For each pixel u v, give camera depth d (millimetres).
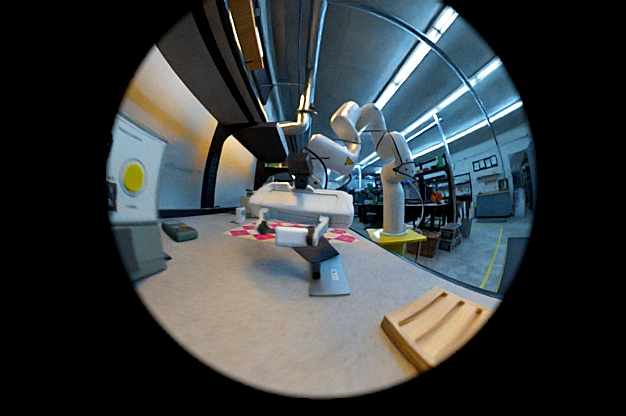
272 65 1216
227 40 112
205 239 183
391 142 384
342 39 855
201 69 159
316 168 307
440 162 1676
